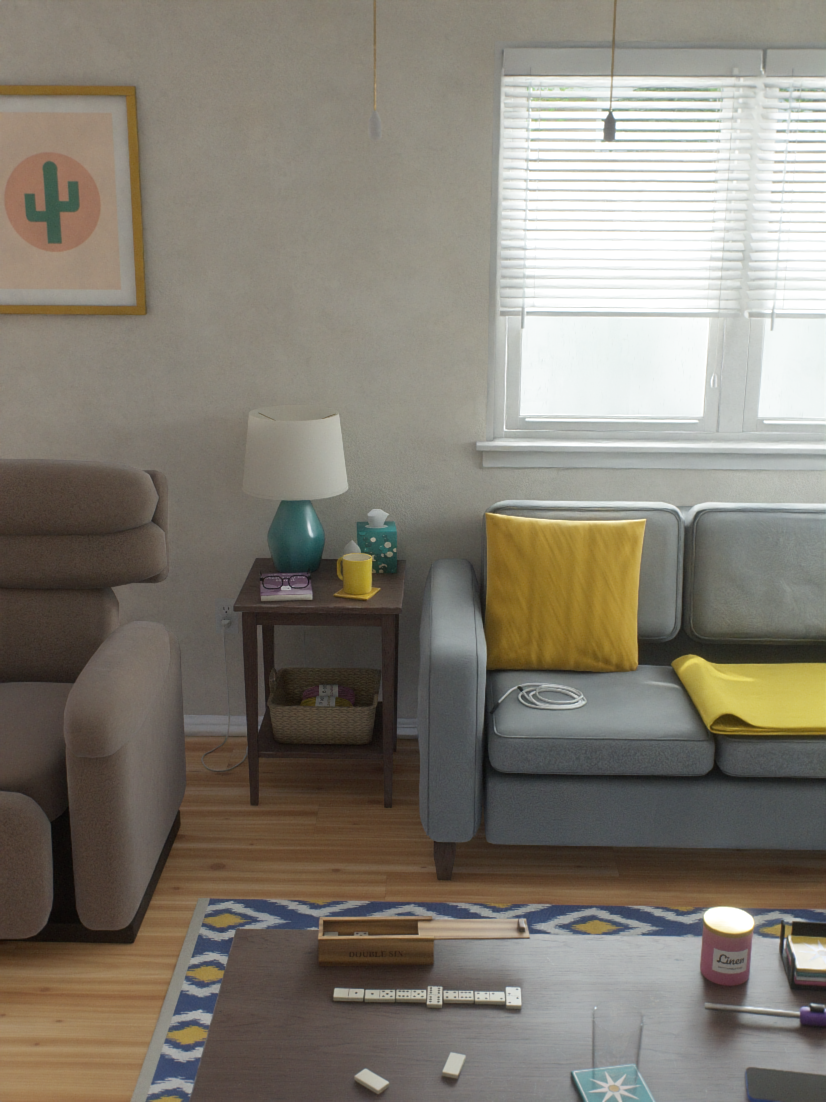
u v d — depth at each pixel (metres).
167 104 3.745
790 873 3.465
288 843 3.602
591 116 3.712
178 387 3.964
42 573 3.459
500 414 4.013
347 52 3.695
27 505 3.401
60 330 3.926
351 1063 2.025
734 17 3.646
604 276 3.831
